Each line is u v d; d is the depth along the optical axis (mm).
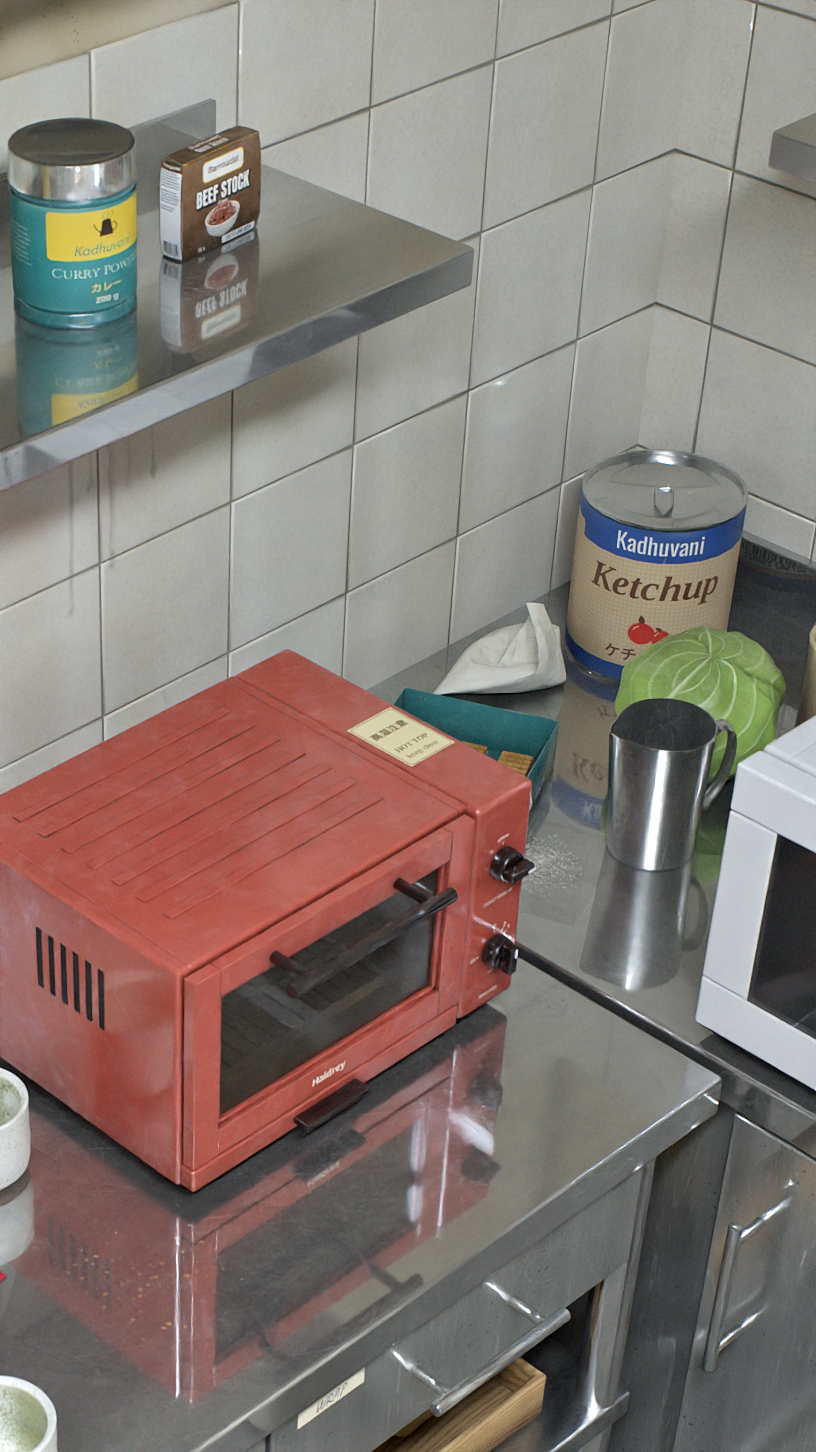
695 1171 2267
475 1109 2115
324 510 2409
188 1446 1852
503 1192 2041
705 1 2404
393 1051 2121
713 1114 2161
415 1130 2097
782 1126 2132
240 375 1823
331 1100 2081
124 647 2313
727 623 2593
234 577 2369
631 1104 2116
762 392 2554
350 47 2142
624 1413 2406
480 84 2271
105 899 1961
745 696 2380
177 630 2351
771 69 2384
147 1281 1975
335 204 1990
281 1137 2094
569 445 2621
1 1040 2132
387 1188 2047
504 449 2551
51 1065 2090
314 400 2325
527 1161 2067
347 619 2513
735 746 2315
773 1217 2192
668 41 2417
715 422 2614
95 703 2324
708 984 2138
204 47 2035
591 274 2509
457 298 2391
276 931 1935
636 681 2407
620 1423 2513
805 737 2026
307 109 2143
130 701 2356
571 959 2258
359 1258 1990
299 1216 2025
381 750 2103
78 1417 1874
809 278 2455
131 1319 1946
